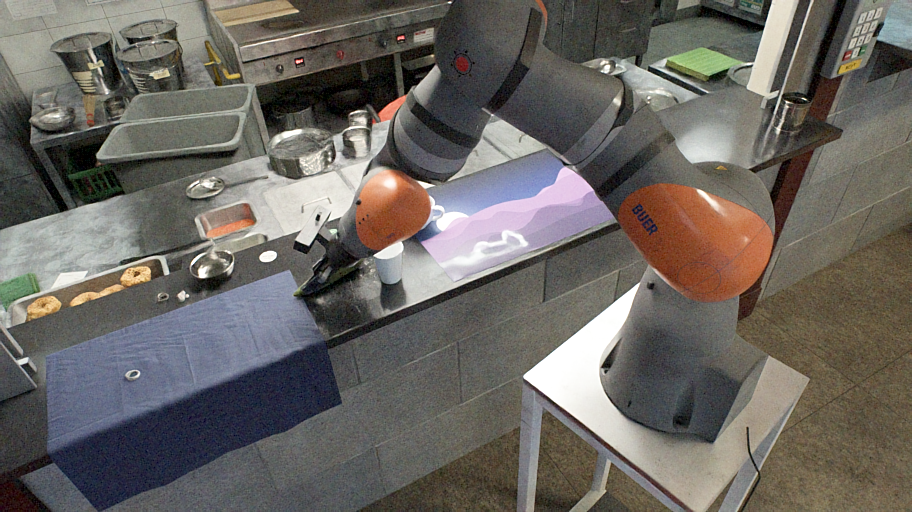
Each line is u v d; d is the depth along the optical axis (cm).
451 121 89.1
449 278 129.5
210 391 109.2
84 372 113.3
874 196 259.2
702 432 99.7
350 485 185.7
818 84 183.0
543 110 77.4
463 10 74.3
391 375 165.0
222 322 122.1
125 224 177.1
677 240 77.1
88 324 123.5
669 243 77.8
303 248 113.6
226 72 308.9
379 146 206.7
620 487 198.6
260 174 195.8
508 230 141.6
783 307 258.9
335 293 127.4
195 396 108.3
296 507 178.2
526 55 73.8
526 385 112.3
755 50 264.7
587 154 80.5
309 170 191.7
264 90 393.7
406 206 103.0
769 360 112.1
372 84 408.6
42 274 160.6
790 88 176.5
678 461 97.0
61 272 160.9
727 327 93.1
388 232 106.5
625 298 126.6
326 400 126.2
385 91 398.7
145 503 146.1
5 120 274.4
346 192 184.0
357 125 206.7
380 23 320.1
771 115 180.0
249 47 294.3
